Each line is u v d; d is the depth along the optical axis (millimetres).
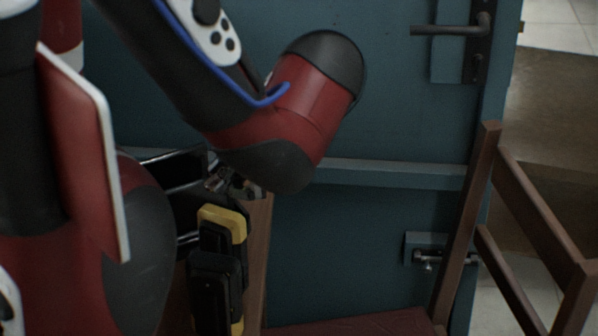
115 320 851
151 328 880
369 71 1594
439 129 1652
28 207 770
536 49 2607
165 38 765
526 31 3672
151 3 744
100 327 851
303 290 1920
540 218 1356
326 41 950
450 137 1660
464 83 1542
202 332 1220
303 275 1895
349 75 948
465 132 1650
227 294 1176
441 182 1679
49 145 756
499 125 1486
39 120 733
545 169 2143
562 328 1251
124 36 774
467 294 1835
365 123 1659
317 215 1797
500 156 1480
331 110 929
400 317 1695
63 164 745
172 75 792
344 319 1691
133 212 862
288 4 1533
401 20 1531
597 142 2215
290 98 913
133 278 849
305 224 1813
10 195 760
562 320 1251
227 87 807
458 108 1622
